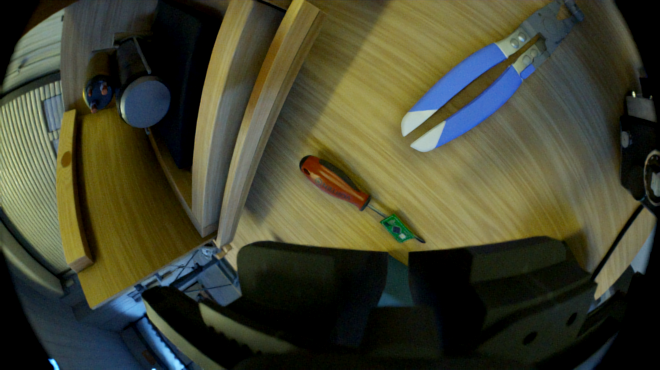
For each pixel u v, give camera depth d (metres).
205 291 6.080
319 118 0.190
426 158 0.150
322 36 0.161
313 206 0.228
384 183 0.176
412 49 0.128
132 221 0.187
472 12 0.092
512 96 0.098
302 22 0.102
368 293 0.063
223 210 0.205
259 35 0.108
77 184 0.143
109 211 0.168
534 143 0.096
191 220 0.242
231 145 0.170
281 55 0.112
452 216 0.150
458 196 0.143
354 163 0.185
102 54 0.119
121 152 0.235
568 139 0.075
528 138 0.099
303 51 0.124
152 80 0.138
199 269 2.366
